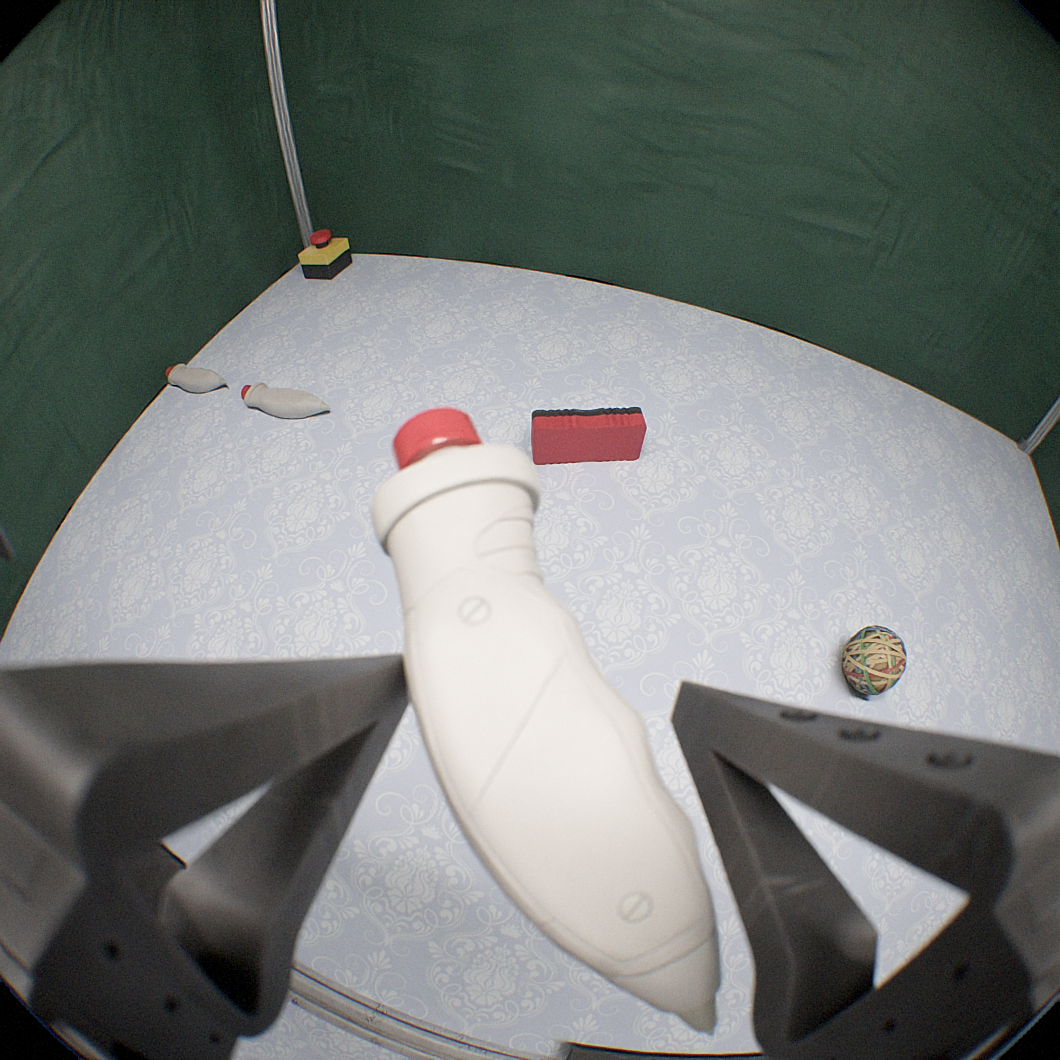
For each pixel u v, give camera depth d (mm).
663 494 494
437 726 74
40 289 314
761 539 467
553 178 602
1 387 303
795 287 615
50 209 270
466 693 77
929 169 362
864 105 344
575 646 84
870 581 439
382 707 76
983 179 321
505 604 85
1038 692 345
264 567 437
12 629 360
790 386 604
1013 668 368
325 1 367
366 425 542
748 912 51
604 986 244
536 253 720
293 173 648
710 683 387
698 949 55
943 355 569
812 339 670
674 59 396
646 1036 213
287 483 495
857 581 440
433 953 258
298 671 58
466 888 292
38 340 344
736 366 620
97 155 292
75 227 326
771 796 66
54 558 425
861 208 466
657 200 583
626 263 689
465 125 558
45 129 179
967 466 544
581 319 664
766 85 383
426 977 245
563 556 453
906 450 551
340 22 407
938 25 168
